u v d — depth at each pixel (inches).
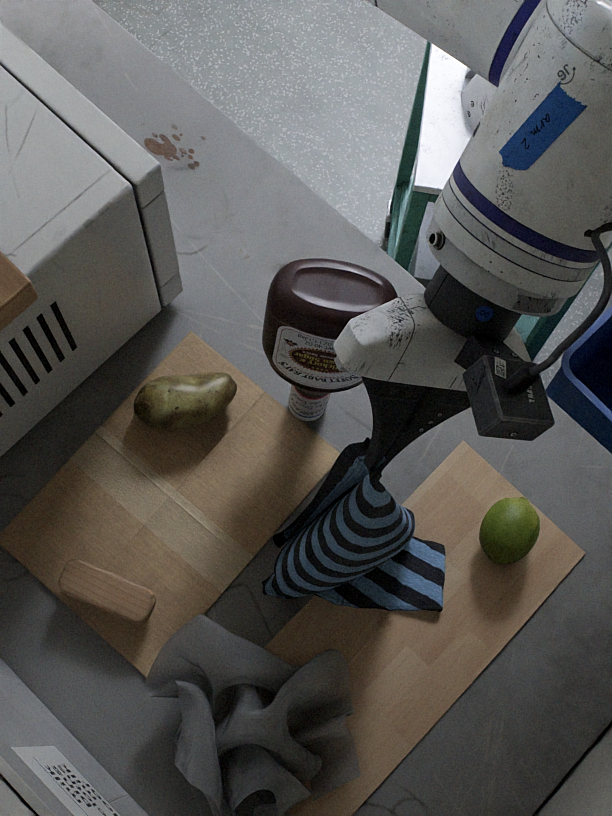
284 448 41.23
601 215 20.99
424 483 41.11
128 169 33.09
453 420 42.08
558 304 22.96
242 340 42.76
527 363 23.27
